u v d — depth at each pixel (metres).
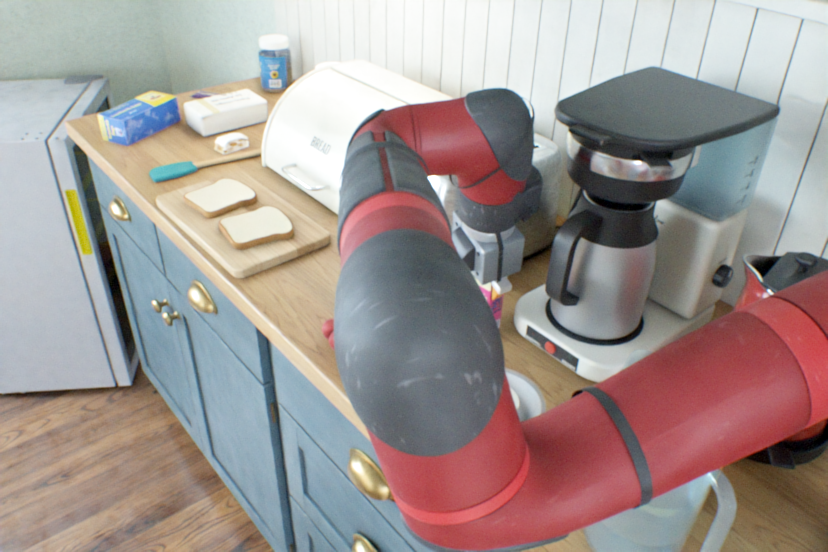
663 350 0.553
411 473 0.452
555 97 1.244
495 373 0.432
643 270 0.911
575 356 0.949
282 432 1.266
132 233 1.634
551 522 0.486
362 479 0.984
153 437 2.056
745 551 0.742
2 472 1.932
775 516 0.779
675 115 0.837
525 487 0.481
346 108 1.342
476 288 0.446
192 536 1.782
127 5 2.499
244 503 1.696
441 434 0.423
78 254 1.942
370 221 0.508
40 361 2.116
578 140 0.839
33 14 2.318
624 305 0.932
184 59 2.549
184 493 1.893
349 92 1.378
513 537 0.483
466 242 0.922
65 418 2.109
